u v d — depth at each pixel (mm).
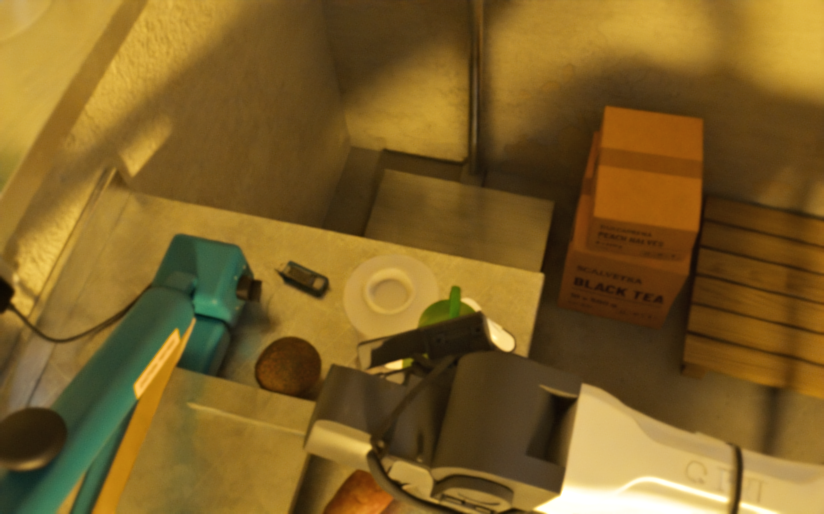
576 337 1862
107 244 1058
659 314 1787
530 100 1827
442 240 1926
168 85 1168
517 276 987
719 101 1657
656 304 1751
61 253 993
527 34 1648
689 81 1633
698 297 1789
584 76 1710
